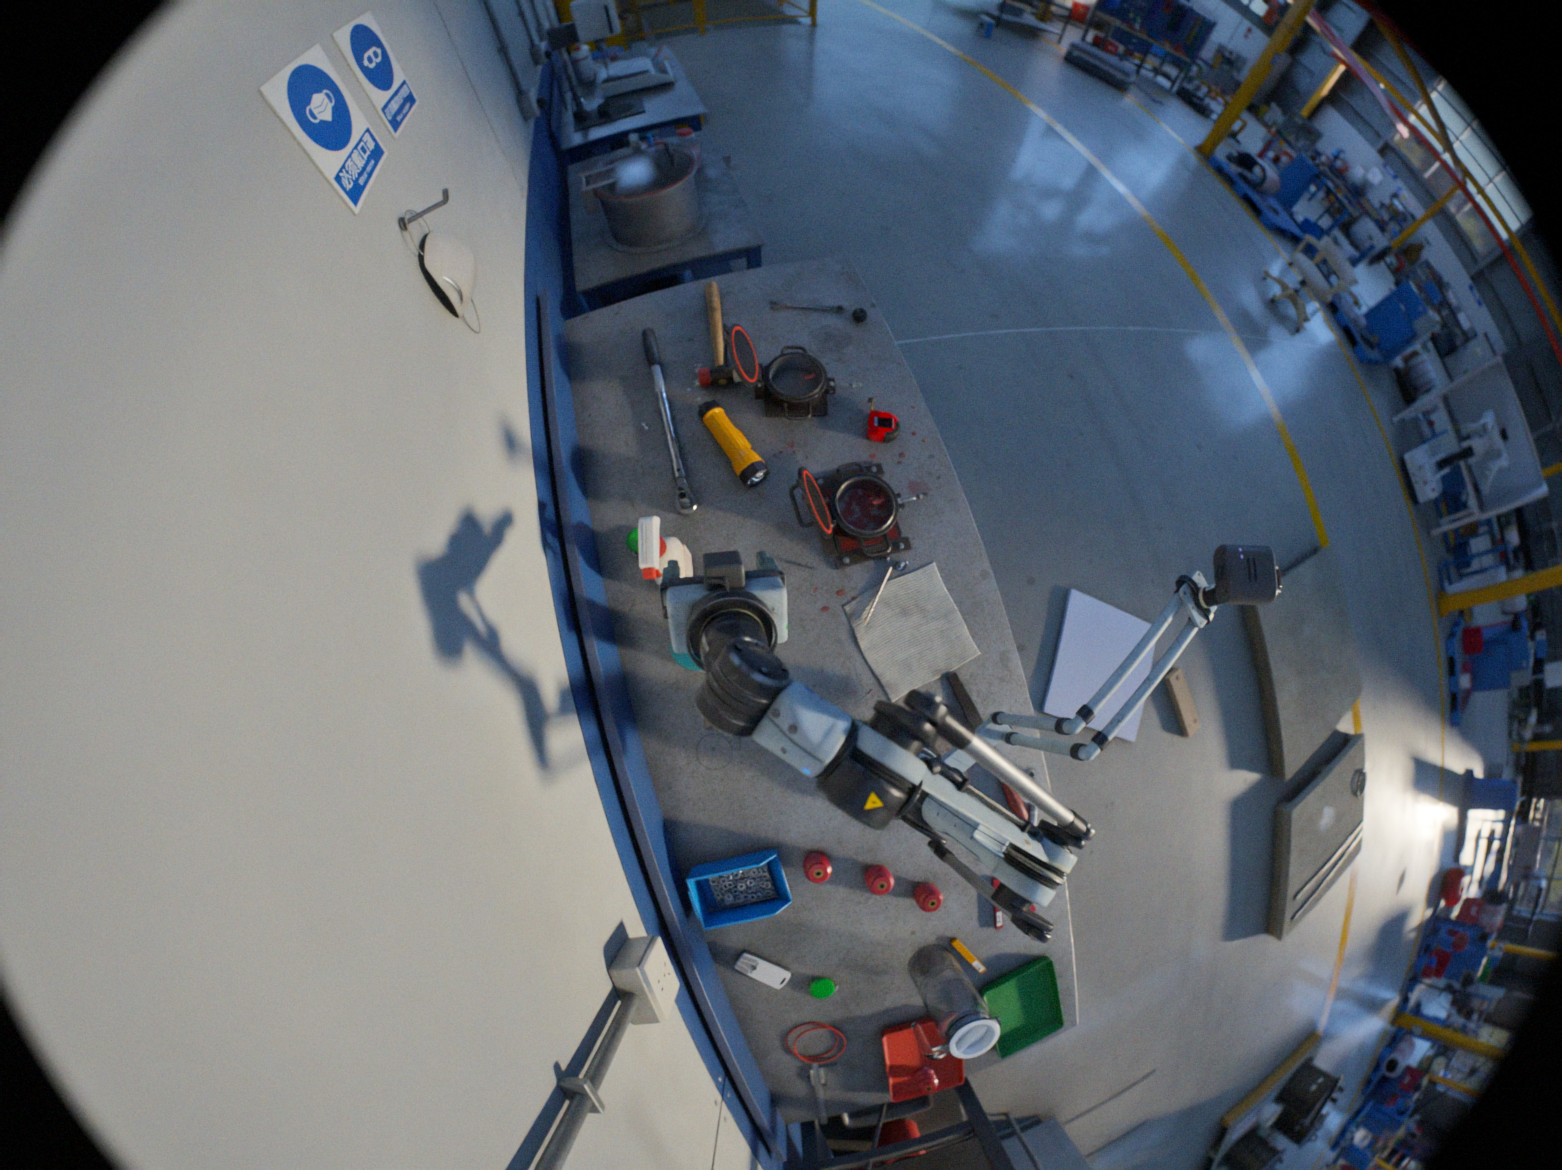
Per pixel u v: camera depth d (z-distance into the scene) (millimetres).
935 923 792
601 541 909
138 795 77
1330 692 1498
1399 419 1841
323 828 196
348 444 294
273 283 181
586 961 437
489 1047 235
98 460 65
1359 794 1370
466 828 345
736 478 925
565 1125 229
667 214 1045
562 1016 344
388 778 274
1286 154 2825
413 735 318
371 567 312
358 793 238
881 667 868
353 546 292
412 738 316
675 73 1335
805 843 823
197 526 142
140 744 86
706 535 909
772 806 834
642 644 879
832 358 967
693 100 1269
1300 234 2215
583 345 983
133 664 90
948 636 875
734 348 783
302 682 216
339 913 179
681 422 946
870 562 898
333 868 191
